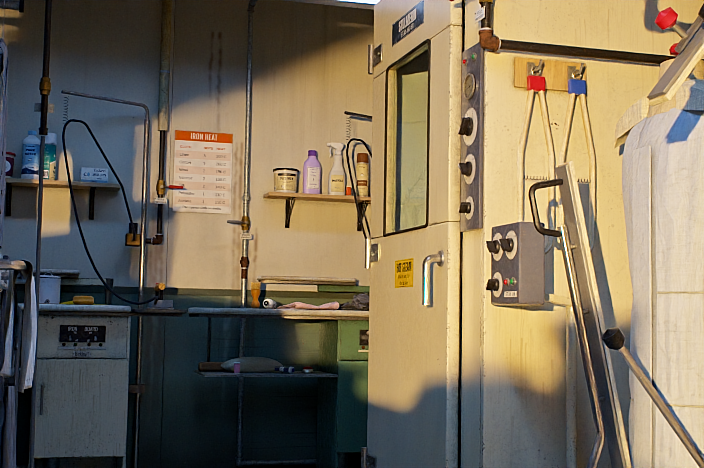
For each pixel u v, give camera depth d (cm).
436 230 297.9
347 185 566.5
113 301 527.8
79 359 471.5
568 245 238.4
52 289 493.7
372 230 356.1
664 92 183.5
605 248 284.8
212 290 541.8
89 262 526.0
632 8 292.7
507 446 272.7
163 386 531.6
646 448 239.2
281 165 557.1
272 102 558.2
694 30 188.4
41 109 344.7
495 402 272.7
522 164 274.5
